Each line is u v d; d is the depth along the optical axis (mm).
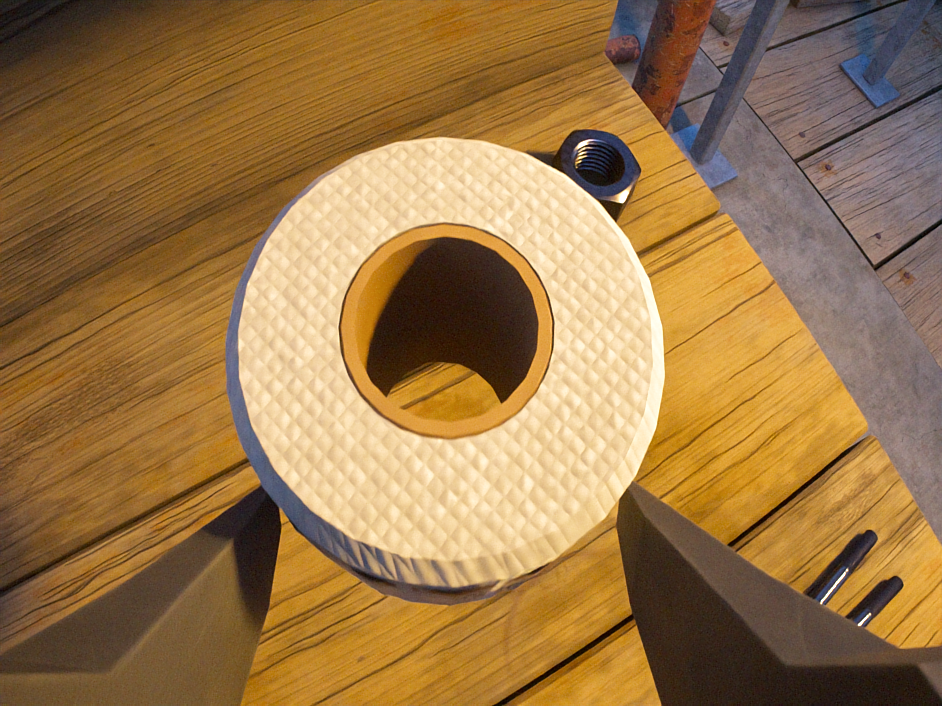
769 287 367
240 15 272
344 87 342
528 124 402
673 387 340
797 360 350
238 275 352
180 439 316
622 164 365
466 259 114
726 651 82
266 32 287
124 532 296
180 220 353
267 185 371
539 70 414
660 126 408
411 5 319
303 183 377
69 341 332
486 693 279
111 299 343
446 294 126
